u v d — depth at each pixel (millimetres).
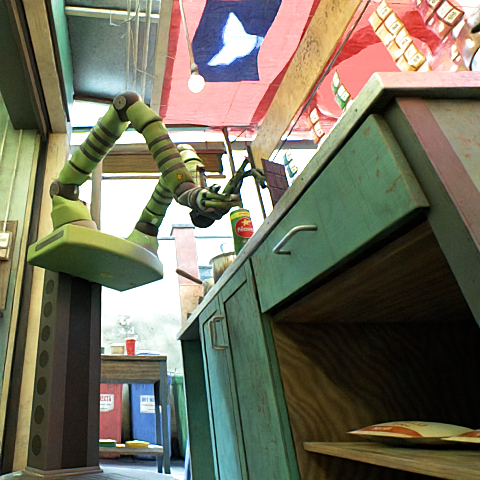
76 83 2999
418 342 738
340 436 665
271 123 2127
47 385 1218
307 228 564
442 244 355
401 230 434
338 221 507
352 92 2351
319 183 555
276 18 2126
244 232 1018
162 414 2093
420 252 428
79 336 1360
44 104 2509
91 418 1265
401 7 1998
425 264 462
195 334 1746
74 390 1259
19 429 1762
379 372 715
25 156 2627
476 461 394
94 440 1240
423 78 413
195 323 1529
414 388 696
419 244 407
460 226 335
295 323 775
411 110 405
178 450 3660
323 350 743
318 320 754
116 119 1143
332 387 708
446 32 951
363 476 632
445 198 351
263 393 775
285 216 672
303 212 606
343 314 705
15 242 2282
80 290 1445
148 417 3535
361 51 2181
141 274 1411
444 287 545
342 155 496
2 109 2889
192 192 956
